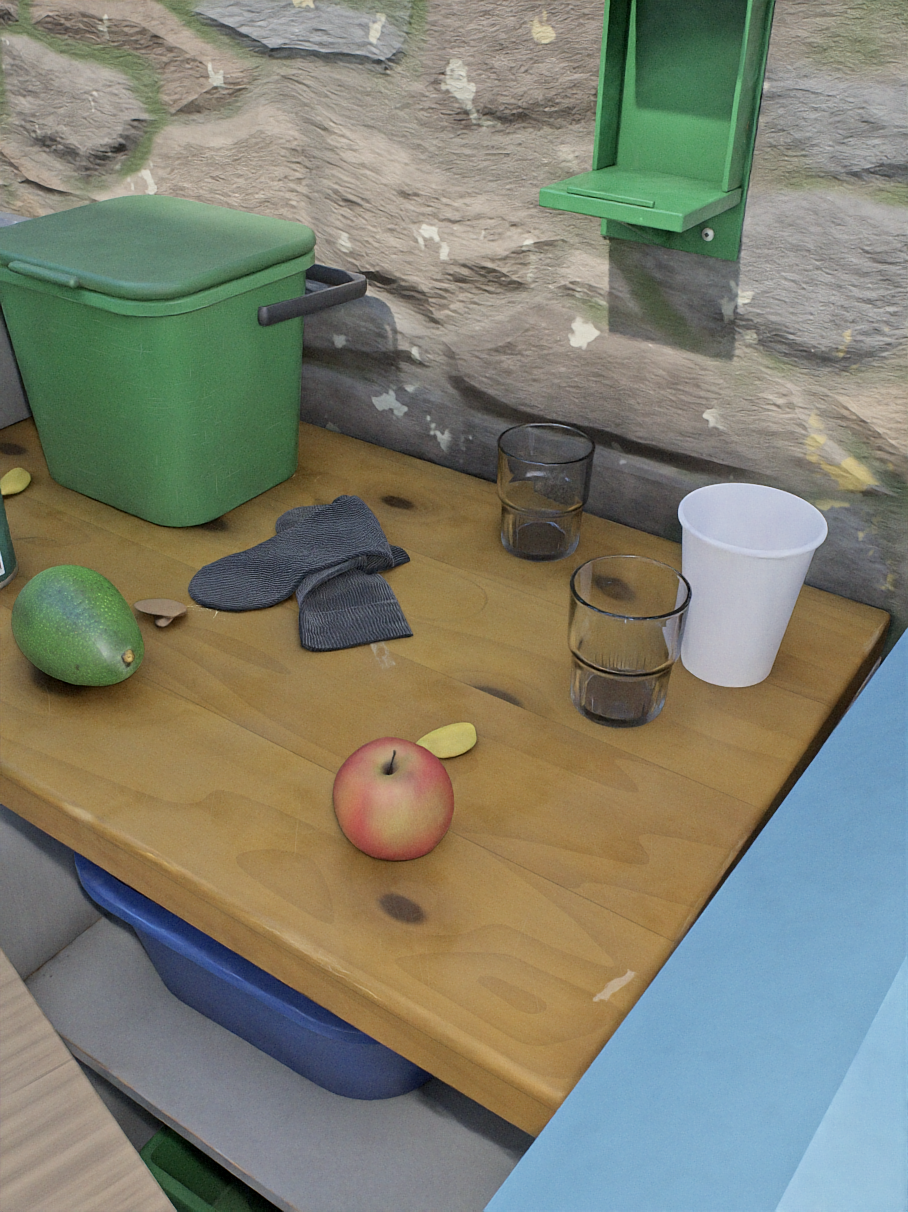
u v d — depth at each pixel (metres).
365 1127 0.859
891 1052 0.278
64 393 0.874
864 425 0.770
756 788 0.654
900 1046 0.279
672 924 0.569
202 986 0.894
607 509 0.923
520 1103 0.502
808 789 0.418
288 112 0.925
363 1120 0.864
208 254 0.819
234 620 0.786
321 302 0.876
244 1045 0.917
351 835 0.581
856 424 0.773
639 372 0.850
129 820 0.622
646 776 0.661
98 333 0.812
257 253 0.823
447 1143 0.850
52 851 0.944
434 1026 0.518
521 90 0.802
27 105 1.097
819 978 0.312
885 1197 0.246
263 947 0.572
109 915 1.027
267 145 0.952
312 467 0.985
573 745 0.683
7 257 0.818
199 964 0.814
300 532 0.857
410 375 0.977
